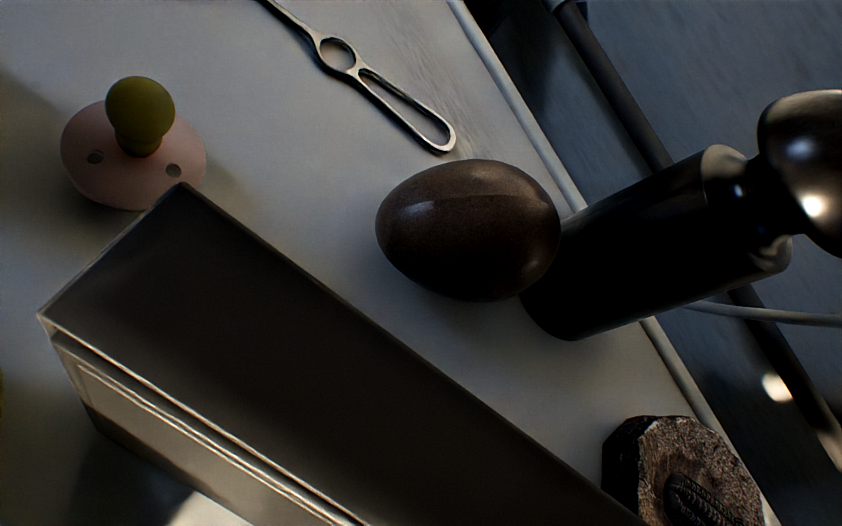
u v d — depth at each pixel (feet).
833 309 0.975
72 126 0.526
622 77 1.110
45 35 0.592
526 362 0.771
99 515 0.462
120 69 0.622
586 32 1.021
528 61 1.266
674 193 0.600
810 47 0.860
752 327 0.983
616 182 1.210
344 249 0.686
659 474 0.729
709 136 1.025
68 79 0.587
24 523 0.436
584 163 1.254
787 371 0.964
